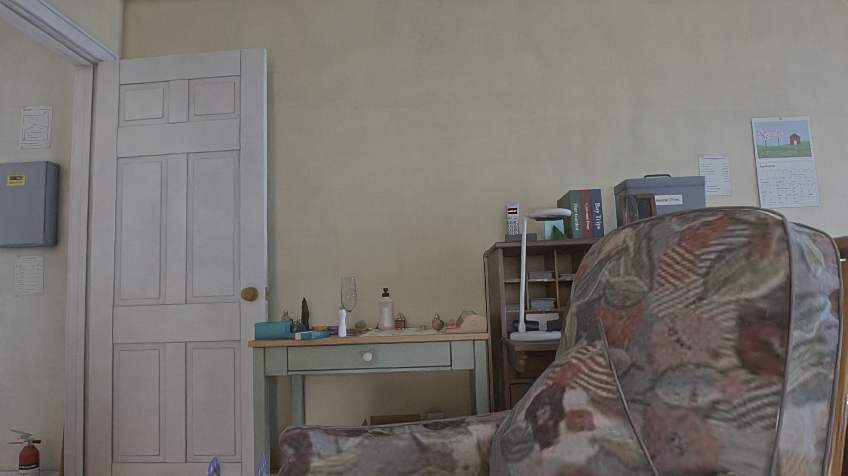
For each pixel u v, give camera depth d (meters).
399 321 2.233
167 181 2.356
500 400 2.073
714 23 2.549
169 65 2.410
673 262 0.893
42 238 2.462
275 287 2.493
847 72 2.501
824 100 2.491
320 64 2.596
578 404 0.816
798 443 0.719
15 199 2.486
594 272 1.086
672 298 0.862
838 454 0.749
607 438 0.738
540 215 1.782
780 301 0.749
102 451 2.253
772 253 0.776
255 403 1.882
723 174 2.471
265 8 2.637
